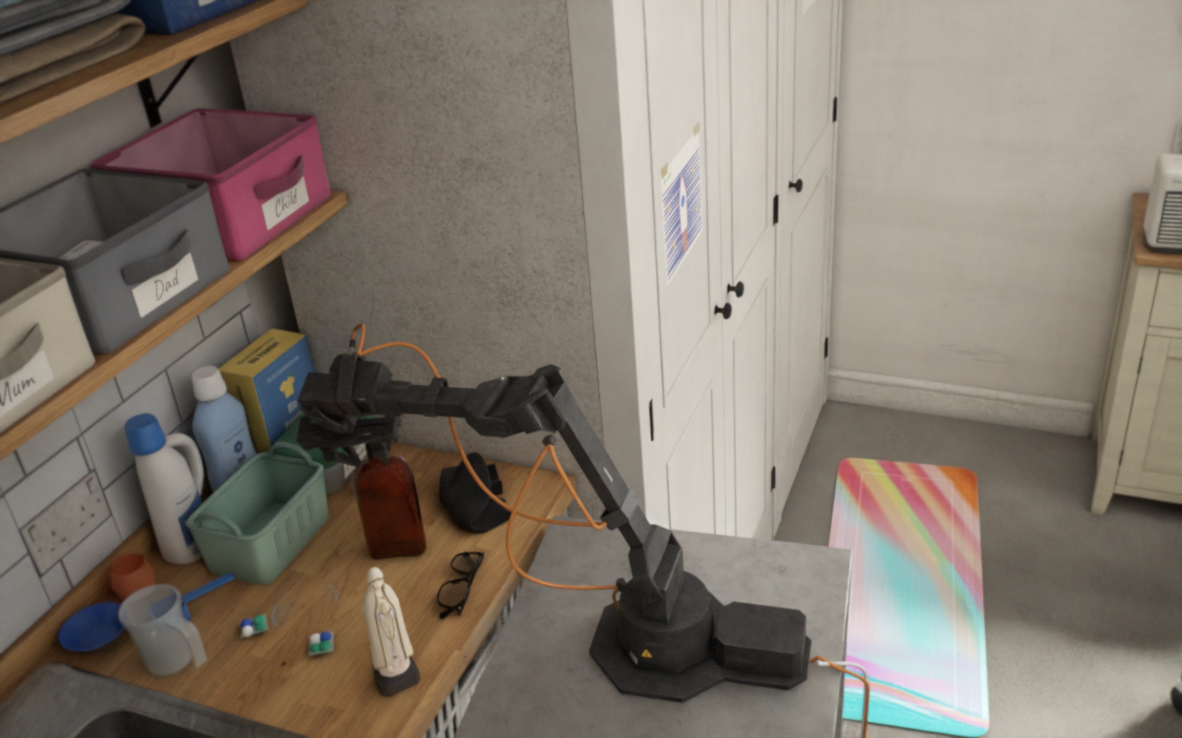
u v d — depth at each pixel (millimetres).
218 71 1871
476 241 1766
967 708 2554
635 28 1584
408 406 1458
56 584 1676
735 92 2133
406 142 1720
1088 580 2884
